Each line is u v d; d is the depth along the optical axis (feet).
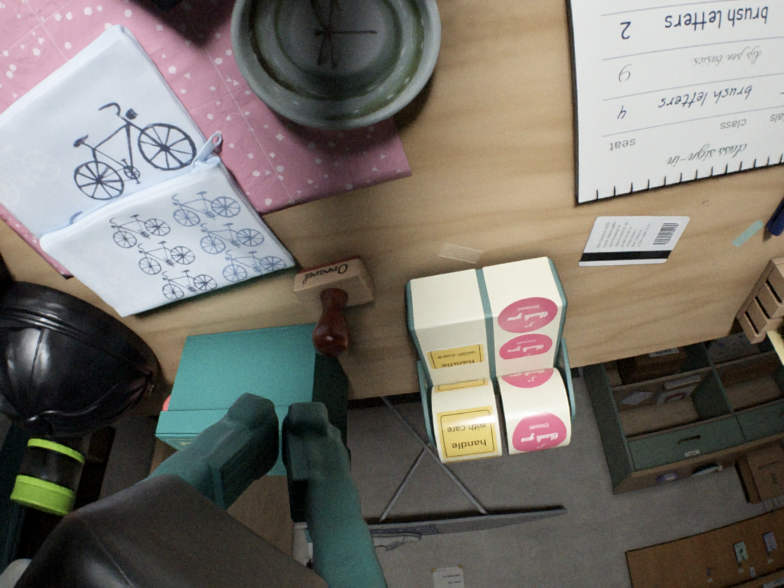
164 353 1.410
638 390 6.223
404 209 0.937
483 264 1.082
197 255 0.964
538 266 1.017
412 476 7.200
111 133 0.713
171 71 0.658
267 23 0.579
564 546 5.818
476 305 0.996
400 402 8.161
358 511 0.403
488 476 6.874
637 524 5.682
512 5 0.593
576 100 0.711
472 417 1.053
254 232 0.895
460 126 0.776
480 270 1.061
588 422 6.980
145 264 0.978
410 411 8.006
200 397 1.162
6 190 0.774
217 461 0.435
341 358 1.437
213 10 0.584
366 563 0.335
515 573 5.759
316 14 0.581
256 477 0.510
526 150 0.816
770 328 1.156
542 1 0.584
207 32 0.612
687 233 0.993
